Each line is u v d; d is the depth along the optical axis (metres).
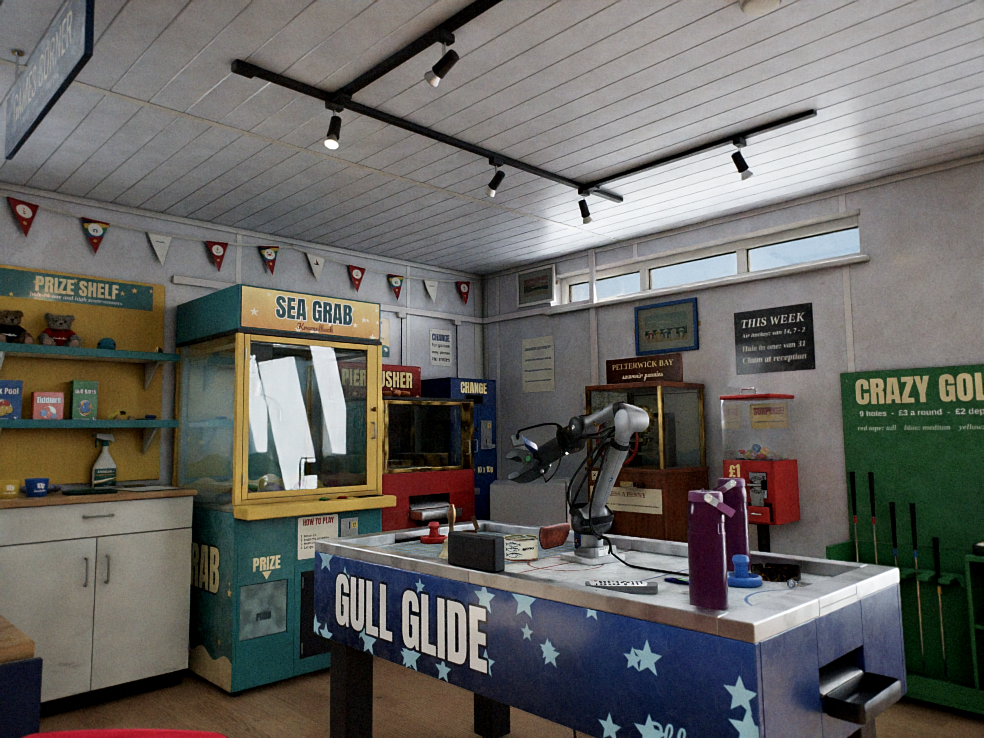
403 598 2.039
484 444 4.922
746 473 3.541
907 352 3.364
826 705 1.464
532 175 3.378
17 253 3.425
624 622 1.500
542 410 4.988
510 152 3.099
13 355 3.338
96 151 3.055
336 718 2.285
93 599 3.122
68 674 3.040
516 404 5.172
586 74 2.436
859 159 3.239
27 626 2.954
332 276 4.594
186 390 3.876
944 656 3.087
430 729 2.834
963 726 2.830
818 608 1.486
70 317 3.449
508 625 1.739
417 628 1.987
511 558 2.142
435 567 1.946
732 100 2.643
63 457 3.479
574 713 1.581
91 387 3.489
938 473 3.237
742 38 2.230
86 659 3.089
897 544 3.339
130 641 3.210
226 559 3.282
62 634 3.035
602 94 2.581
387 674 3.487
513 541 2.142
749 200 3.788
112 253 3.710
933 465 3.252
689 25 2.154
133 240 3.785
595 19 2.115
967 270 3.211
